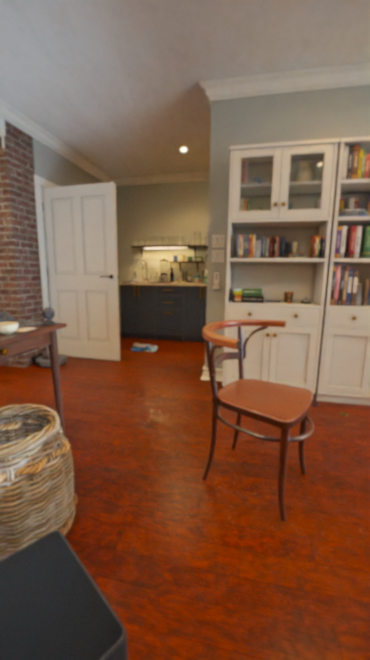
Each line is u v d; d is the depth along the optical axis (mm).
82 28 1826
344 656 756
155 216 4833
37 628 534
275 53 2029
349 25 1770
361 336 2228
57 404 1660
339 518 1219
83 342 3521
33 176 3171
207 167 4282
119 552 1062
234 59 2098
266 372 2433
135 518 1217
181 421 2047
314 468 1547
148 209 4838
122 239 5029
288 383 2409
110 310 3352
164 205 4768
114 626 542
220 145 2498
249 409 1227
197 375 2996
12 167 2879
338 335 2264
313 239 2239
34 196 3202
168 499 1326
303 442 1462
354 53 2003
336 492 1371
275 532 1153
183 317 4446
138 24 1798
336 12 1681
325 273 2197
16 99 2594
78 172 3990
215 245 2651
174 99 2606
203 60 2113
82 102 2654
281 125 2368
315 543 1102
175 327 4513
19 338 1290
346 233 2238
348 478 1467
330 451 1699
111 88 2450
